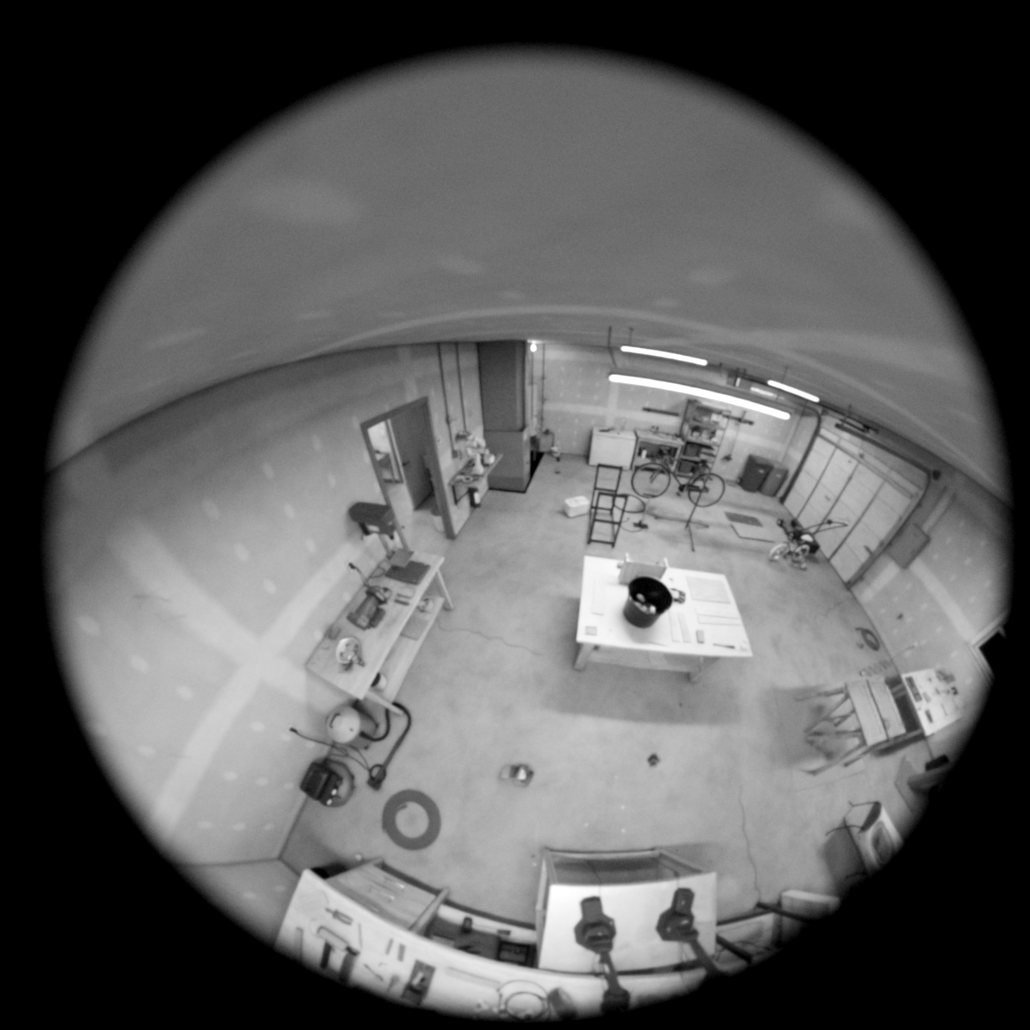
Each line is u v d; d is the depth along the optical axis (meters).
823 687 1.661
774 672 1.973
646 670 2.242
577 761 1.640
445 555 3.561
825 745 1.201
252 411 0.907
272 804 0.831
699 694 1.972
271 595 1.176
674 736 1.707
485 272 0.344
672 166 0.066
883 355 0.179
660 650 1.645
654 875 0.848
